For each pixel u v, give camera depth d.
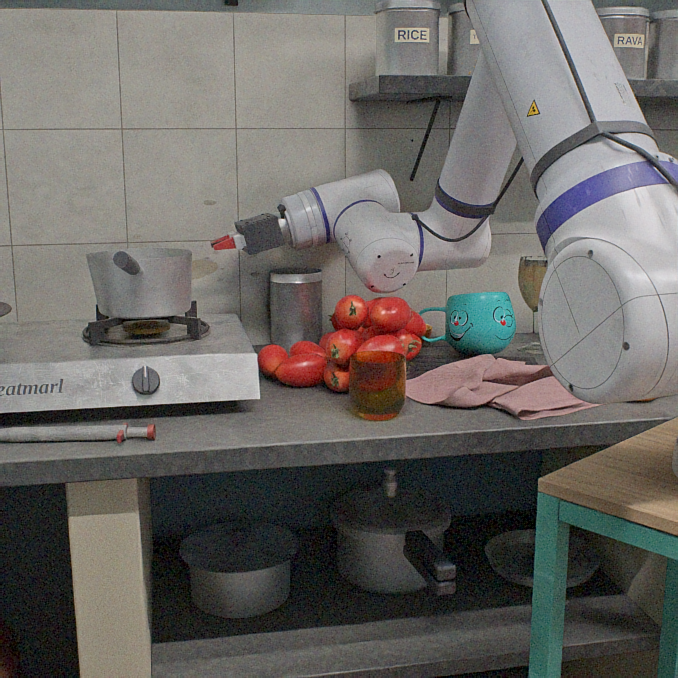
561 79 0.915
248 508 1.770
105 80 1.550
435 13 1.475
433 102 1.668
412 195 1.697
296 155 1.640
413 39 1.461
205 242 1.640
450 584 1.361
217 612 1.455
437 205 1.468
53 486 1.686
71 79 1.539
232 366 1.262
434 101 1.668
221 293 1.665
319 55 1.611
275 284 1.603
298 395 1.360
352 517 1.528
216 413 1.270
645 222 0.829
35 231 1.579
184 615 1.467
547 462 1.841
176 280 1.335
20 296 1.596
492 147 1.362
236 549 1.487
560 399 1.278
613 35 1.534
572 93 0.906
